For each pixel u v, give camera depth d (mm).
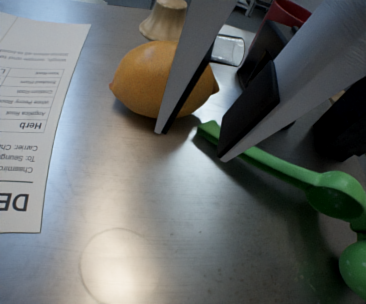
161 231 170
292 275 172
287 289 164
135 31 300
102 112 213
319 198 214
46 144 179
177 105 63
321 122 268
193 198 191
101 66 246
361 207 174
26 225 141
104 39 275
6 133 173
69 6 306
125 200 176
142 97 177
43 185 161
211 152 219
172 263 159
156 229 170
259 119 60
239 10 2645
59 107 202
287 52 58
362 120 201
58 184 167
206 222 182
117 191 178
